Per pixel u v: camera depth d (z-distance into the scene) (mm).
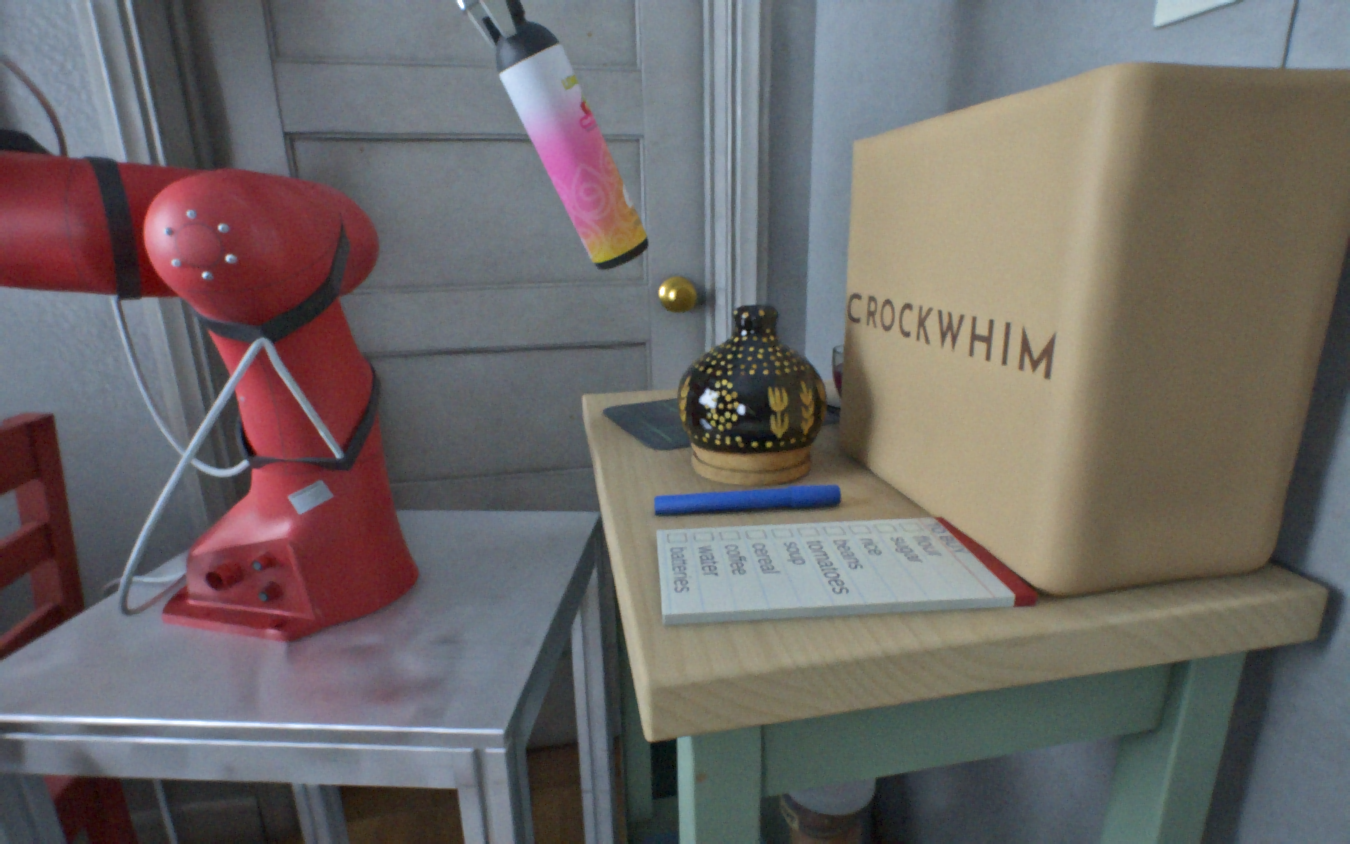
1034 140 360
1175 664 418
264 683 532
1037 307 362
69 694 524
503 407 1241
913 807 916
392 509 665
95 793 843
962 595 370
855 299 580
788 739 377
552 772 1385
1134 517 373
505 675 537
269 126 1047
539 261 1185
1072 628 354
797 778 385
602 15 1102
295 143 1069
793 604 364
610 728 921
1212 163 324
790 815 912
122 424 1020
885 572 396
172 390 1008
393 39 1056
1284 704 427
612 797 935
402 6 1047
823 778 389
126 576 486
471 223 1148
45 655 574
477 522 823
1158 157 315
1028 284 369
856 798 873
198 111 1004
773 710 331
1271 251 342
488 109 1099
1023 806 684
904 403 510
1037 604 372
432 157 1110
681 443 655
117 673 548
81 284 547
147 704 511
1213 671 411
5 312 954
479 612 627
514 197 1150
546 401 1253
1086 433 348
